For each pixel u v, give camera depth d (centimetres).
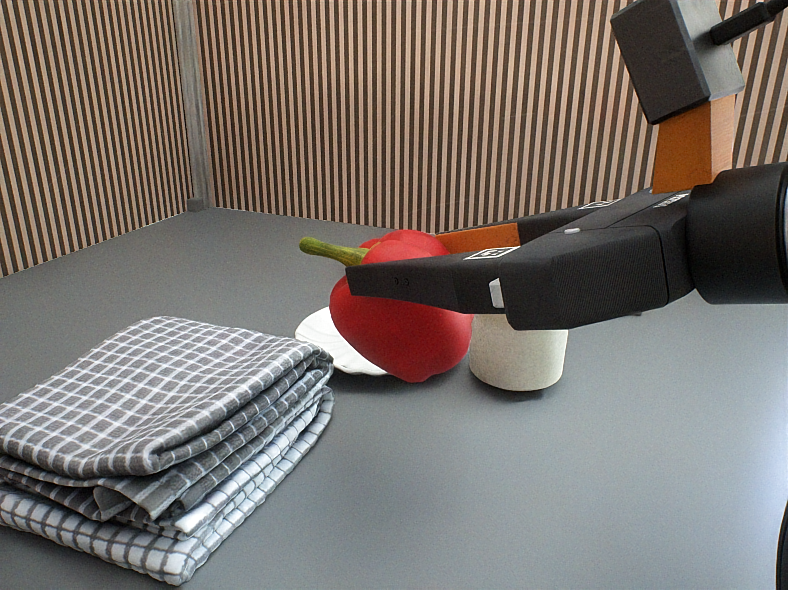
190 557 35.7
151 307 69.2
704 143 24.4
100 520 34.4
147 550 34.9
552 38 80.1
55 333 63.2
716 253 23.9
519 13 80.5
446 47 85.0
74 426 37.9
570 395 53.5
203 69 99.2
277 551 37.5
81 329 64.1
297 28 91.6
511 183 87.9
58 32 79.0
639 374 56.8
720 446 47.3
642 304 23.8
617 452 46.4
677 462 45.5
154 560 34.6
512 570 36.3
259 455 40.9
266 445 42.0
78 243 86.0
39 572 36.0
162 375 42.1
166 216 100.4
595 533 39.0
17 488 39.3
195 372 42.3
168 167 99.2
